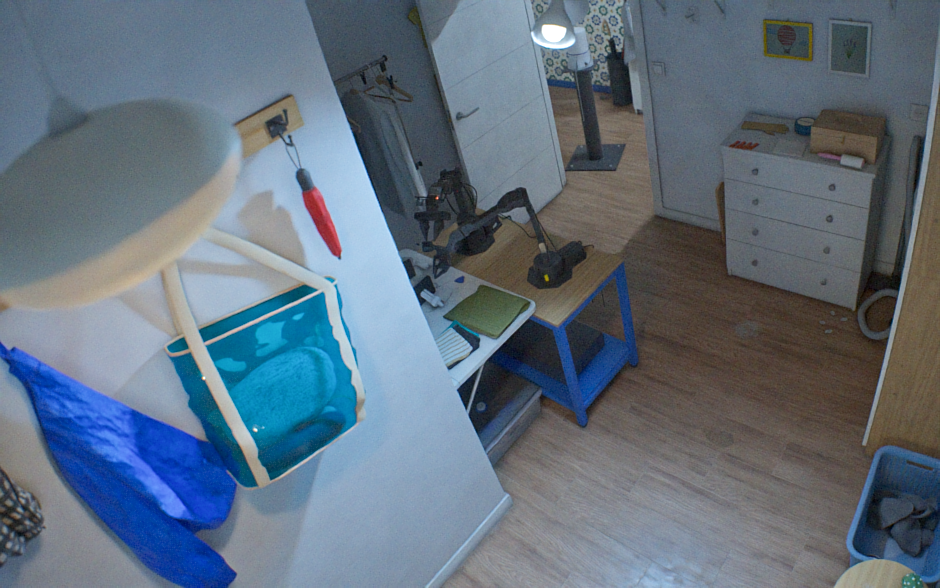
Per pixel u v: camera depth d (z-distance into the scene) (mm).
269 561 1509
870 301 3046
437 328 2442
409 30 3443
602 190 4567
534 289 2613
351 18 3111
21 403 942
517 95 4003
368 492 1795
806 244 3052
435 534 2108
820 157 2799
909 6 2495
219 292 1297
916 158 2569
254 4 1234
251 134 1281
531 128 4193
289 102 1343
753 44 3085
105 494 1021
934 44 2510
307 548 1620
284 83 1339
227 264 1304
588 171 4844
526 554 2266
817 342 2970
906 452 2101
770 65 3089
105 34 989
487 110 3790
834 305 3164
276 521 1516
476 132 3746
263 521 1479
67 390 969
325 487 1648
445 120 3824
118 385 1118
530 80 4085
